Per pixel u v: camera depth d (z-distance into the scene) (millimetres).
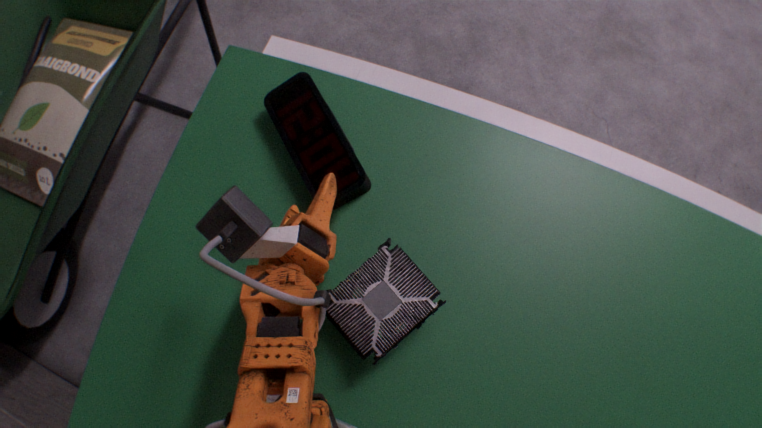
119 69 785
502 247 564
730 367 526
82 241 1297
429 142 594
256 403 325
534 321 545
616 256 560
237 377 534
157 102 1085
